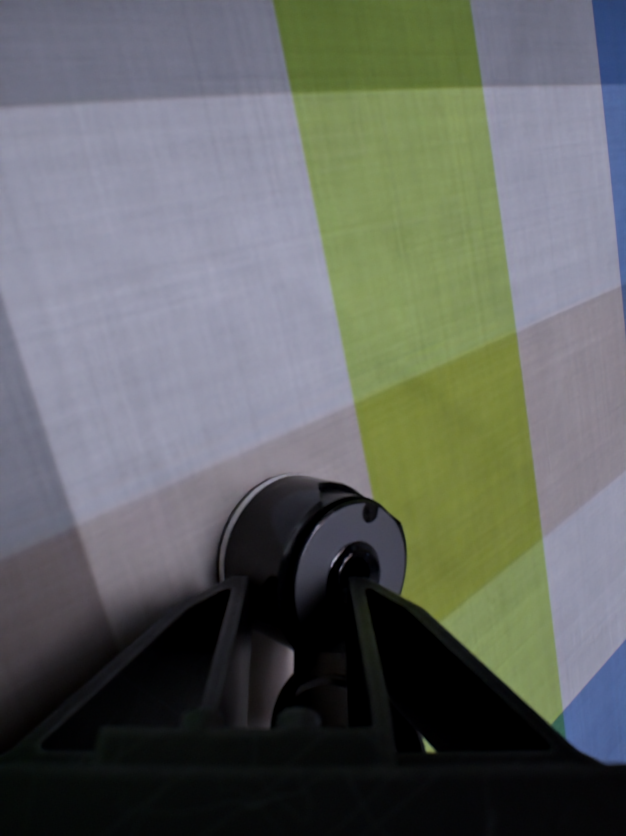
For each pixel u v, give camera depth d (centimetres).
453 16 16.0
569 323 20.4
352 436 14.8
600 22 20.6
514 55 17.7
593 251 21.1
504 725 8.9
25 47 9.8
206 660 11.1
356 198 14.4
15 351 10.1
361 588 11.0
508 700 8.8
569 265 20.2
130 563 11.6
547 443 20.1
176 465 12.0
